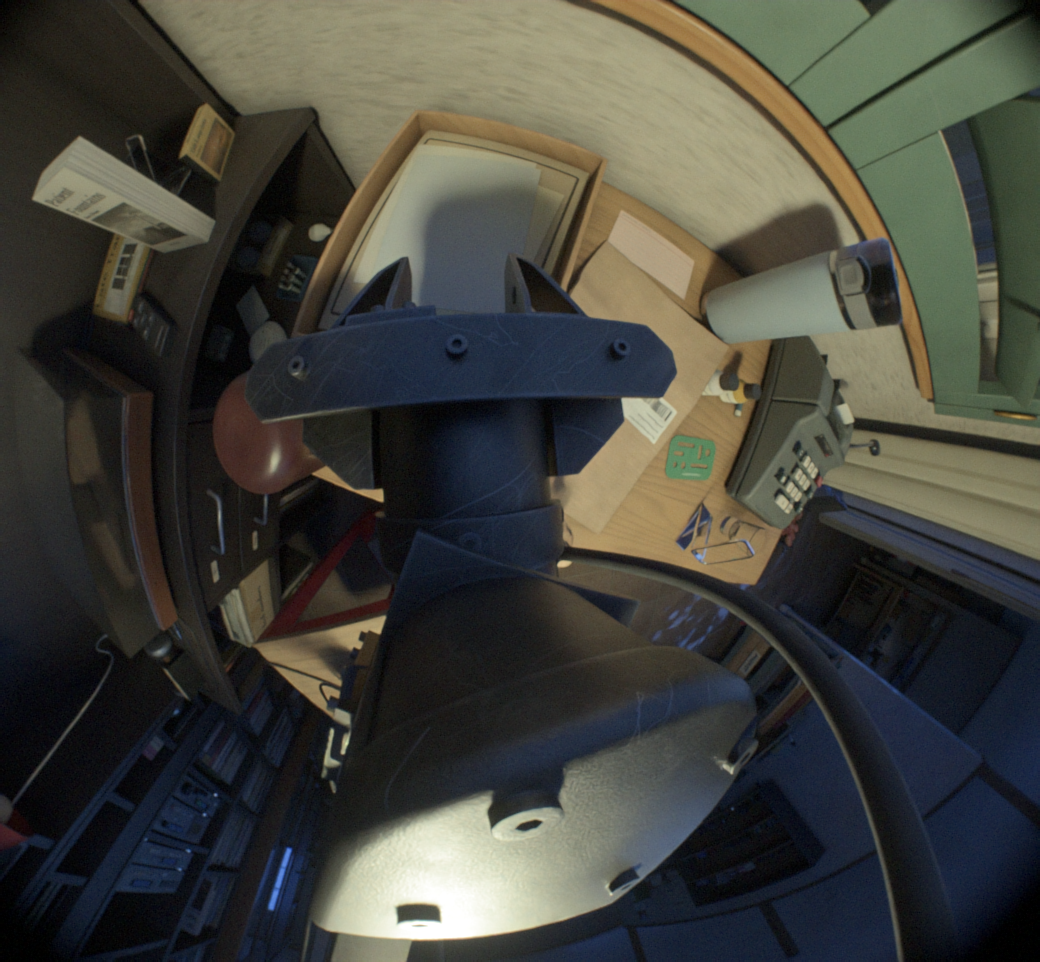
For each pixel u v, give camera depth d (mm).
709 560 388
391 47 86
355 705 56
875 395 284
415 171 208
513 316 61
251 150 142
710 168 166
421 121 182
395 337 57
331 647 329
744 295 218
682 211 259
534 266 99
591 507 328
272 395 51
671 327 300
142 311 150
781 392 292
